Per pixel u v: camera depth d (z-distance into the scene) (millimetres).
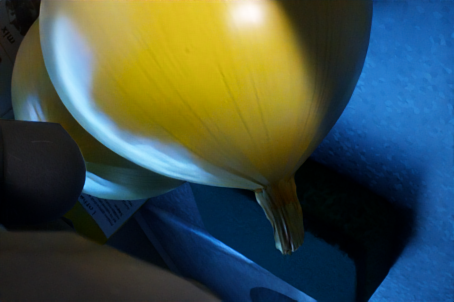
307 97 138
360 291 264
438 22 172
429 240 254
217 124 134
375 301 331
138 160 152
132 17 124
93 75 134
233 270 446
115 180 216
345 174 263
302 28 130
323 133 154
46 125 132
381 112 218
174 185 237
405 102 206
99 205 354
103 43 128
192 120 134
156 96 131
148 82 129
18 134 124
